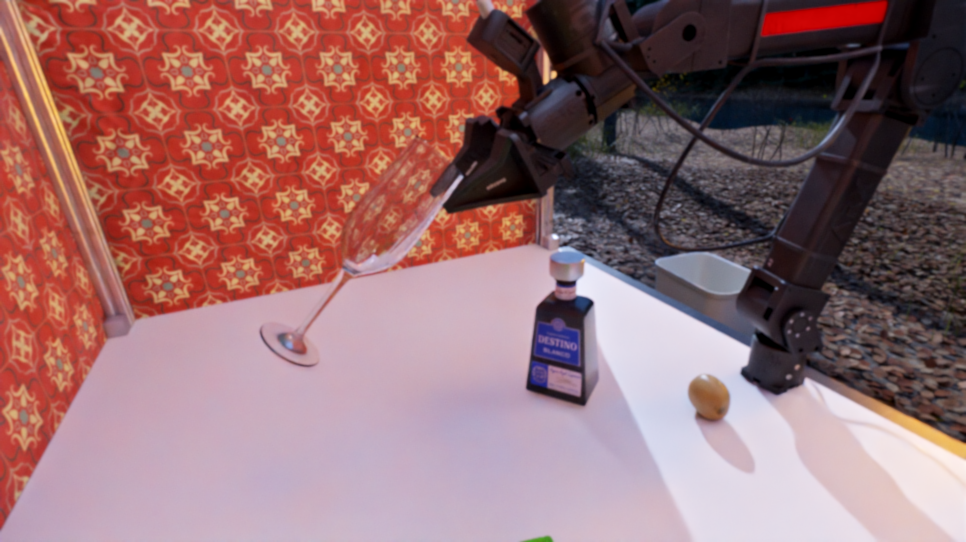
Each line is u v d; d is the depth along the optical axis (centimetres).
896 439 50.0
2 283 50.8
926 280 348.0
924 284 345.6
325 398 59.1
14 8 61.3
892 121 45.9
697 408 53.2
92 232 71.5
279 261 87.9
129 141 72.0
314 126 82.6
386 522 42.2
